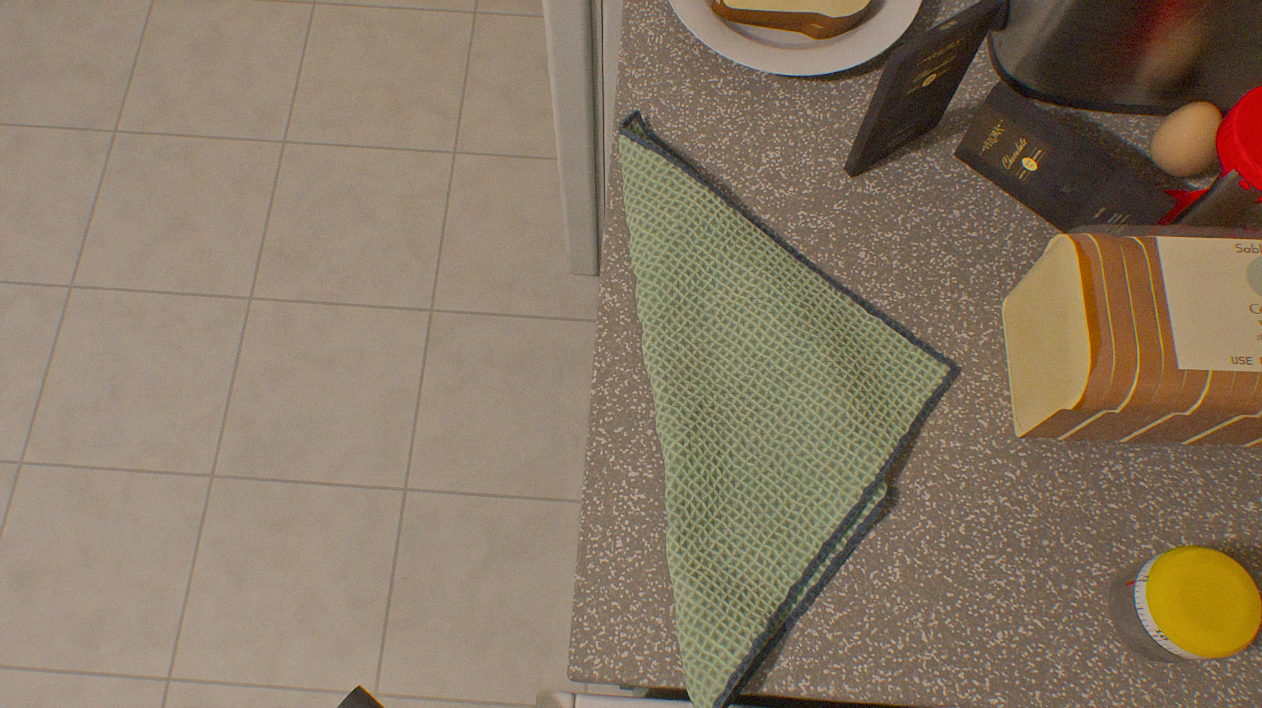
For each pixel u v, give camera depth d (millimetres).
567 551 1534
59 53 1846
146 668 1472
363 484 1569
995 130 675
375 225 1726
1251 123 581
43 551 1530
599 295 686
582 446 1592
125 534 1539
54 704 1454
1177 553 569
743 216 695
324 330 1658
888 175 719
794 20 739
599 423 653
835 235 702
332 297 1679
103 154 1772
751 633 591
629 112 736
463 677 1470
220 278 1690
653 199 691
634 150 703
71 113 1801
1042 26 677
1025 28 692
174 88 1820
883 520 632
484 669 1474
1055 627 610
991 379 665
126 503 1556
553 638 1490
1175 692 598
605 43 1087
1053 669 602
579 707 622
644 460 645
